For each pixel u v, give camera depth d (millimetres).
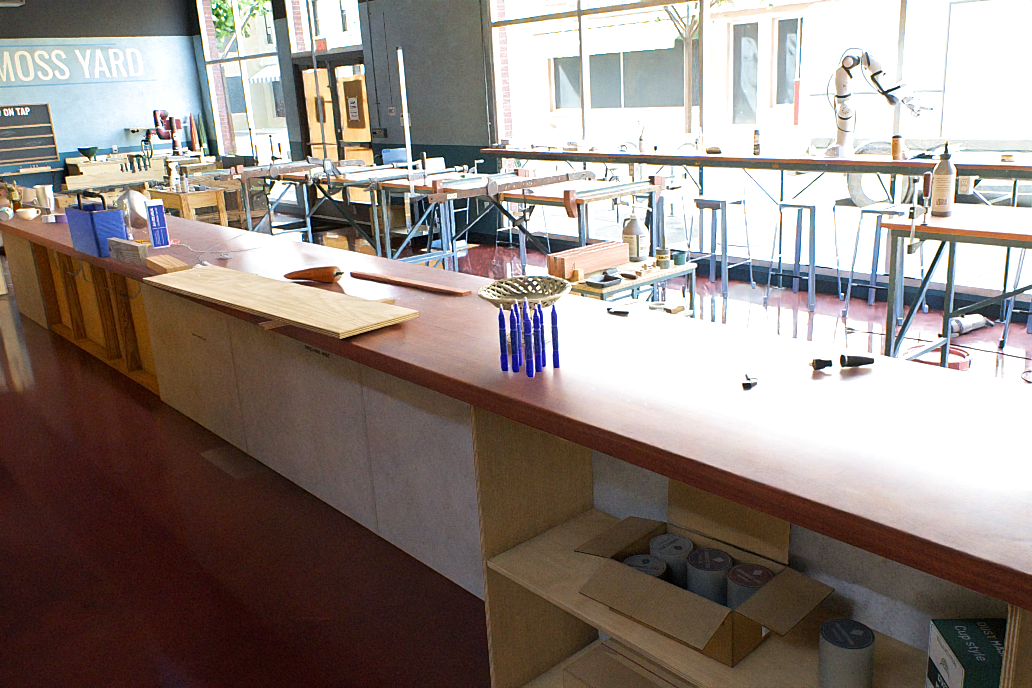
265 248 3899
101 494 4124
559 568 2215
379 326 2445
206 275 3221
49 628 3086
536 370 2034
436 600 3115
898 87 5966
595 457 2468
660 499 2312
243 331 4160
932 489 1374
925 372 1884
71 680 2799
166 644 2956
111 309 6095
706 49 7316
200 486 4146
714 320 6370
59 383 5823
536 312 1995
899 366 1930
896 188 6348
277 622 3041
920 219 3776
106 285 6046
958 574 1207
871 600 1896
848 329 5924
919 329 5873
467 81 9645
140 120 14418
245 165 13025
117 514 3914
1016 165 5372
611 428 1686
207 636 2986
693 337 2228
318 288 3041
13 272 7750
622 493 2418
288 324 2583
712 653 1836
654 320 2402
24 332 7212
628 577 1921
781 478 1441
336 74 11793
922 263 6135
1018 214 3756
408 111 10597
